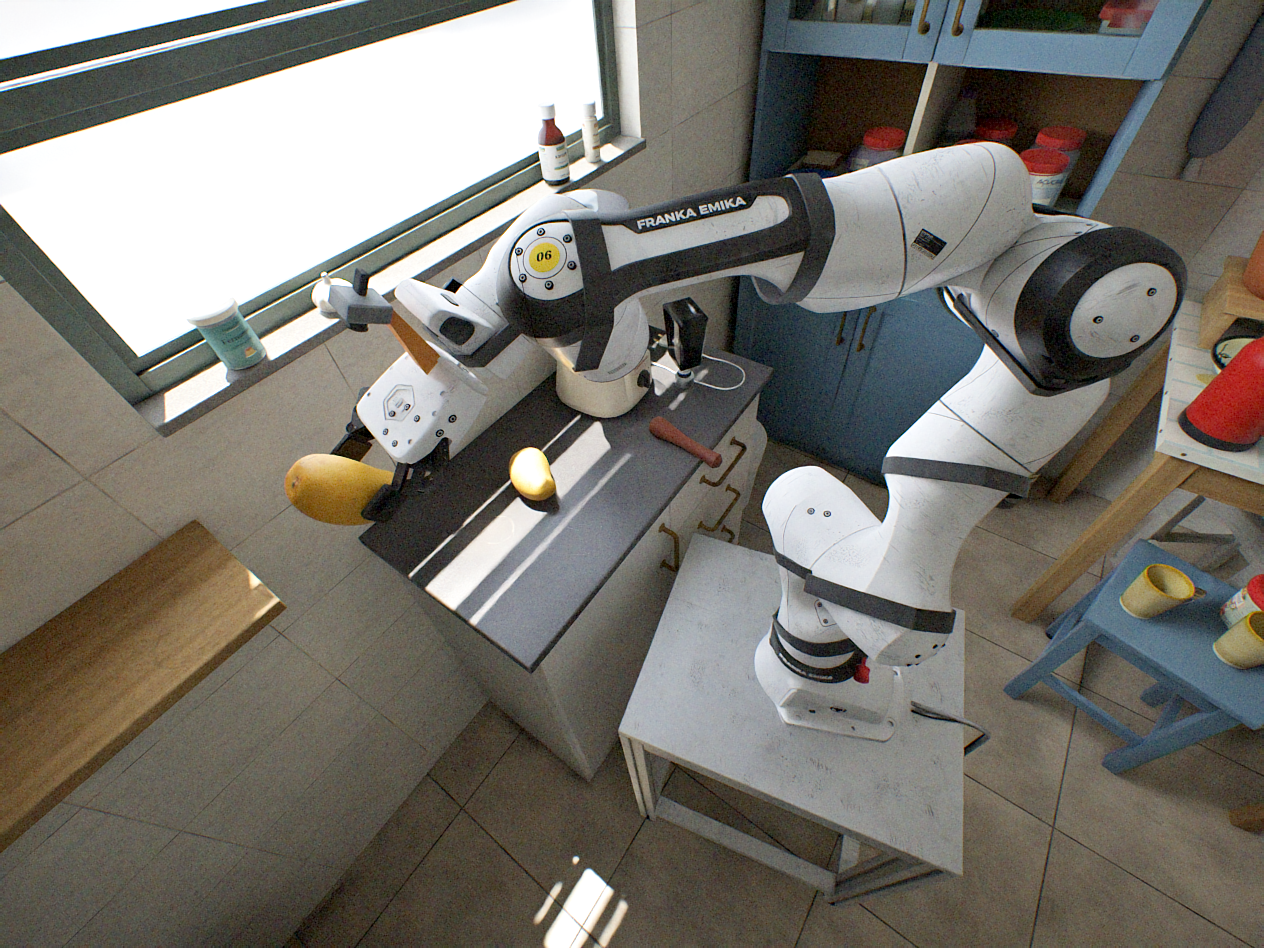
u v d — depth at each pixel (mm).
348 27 681
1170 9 911
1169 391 1164
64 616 629
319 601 942
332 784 1169
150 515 674
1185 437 1076
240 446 729
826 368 1769
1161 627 1149
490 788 1441
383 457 930
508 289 408
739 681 878
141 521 668
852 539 591
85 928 828
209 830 947
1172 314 392
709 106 1301
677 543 1027
